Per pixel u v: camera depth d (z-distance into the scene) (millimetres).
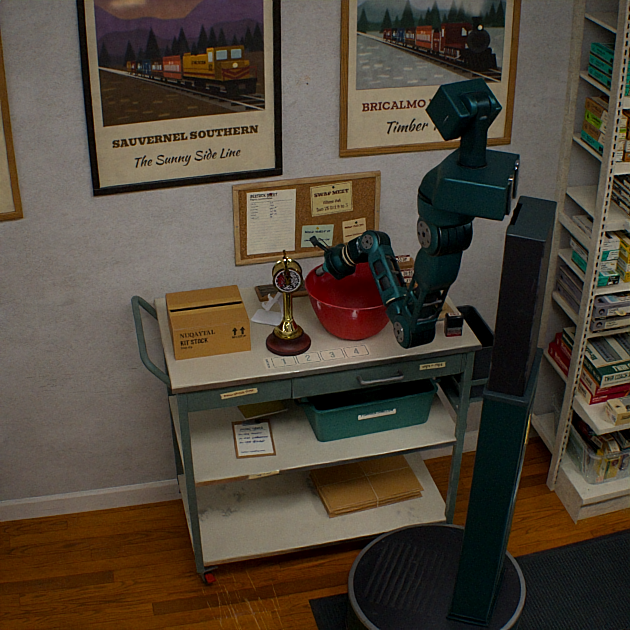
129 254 2872
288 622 2920
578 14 2758
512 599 2664
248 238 2931
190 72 2615
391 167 2931
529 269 2004
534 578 3054
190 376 2591
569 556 3133
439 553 2835
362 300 2858
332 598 3005
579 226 3063
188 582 3063
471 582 2516
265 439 2920
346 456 2857
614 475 3285
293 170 2858
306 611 2960
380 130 2849
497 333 2112
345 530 3064
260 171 2817
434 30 2716
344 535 3045
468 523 2410
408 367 2722
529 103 2923
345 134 2819
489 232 3142
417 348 2705
